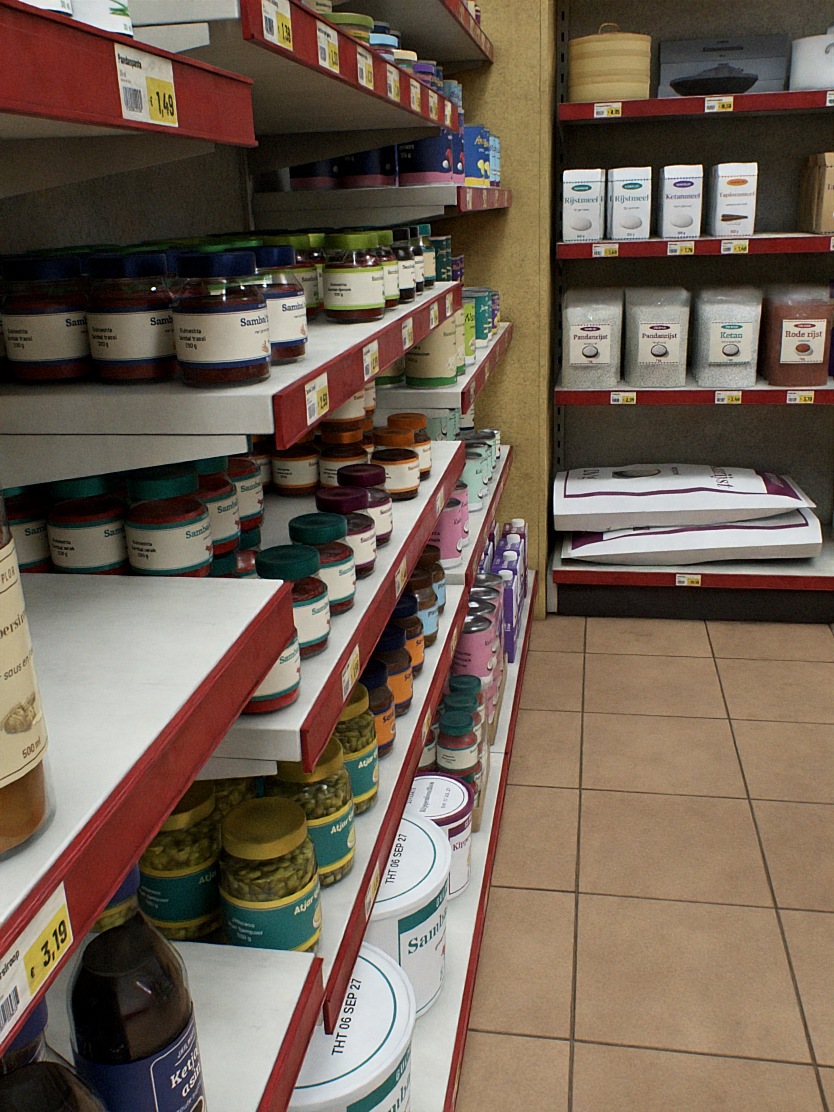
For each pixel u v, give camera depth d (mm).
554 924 1602
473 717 1632
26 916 378
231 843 823
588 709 2271
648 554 2672
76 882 417
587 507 2686
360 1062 940
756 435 2940
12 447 715
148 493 761
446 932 1373
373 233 1039
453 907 1421
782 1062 1335
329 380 796
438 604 1570
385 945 1160
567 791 1959
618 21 2655
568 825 1853
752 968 1496
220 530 841
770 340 2579
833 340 2624
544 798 1939
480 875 1486
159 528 764
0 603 384
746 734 2141
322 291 1133
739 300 2560
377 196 1540
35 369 725
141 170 1215
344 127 1448
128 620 647
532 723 2219
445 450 1579
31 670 408
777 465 2958
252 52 727
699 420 2953
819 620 2667
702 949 1537
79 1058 562
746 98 2348
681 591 2704
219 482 865
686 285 2839
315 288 1082
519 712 2268
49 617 657
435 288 1445
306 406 733
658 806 1901
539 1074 1328
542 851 1782
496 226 2445
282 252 764
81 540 778
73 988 562
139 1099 562
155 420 689
